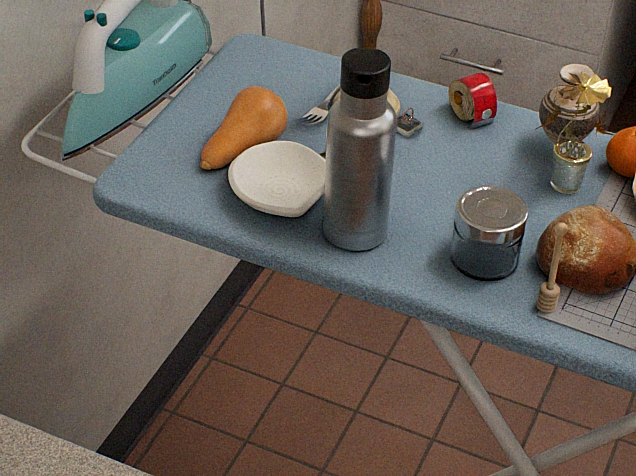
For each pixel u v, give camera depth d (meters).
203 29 1.604
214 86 1.556
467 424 2.321
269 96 1.434
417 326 2.506
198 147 1.463
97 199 1.403
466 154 1.466
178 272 2.224
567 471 2.246
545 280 1.309
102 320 1.998
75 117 1.454
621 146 1.414
